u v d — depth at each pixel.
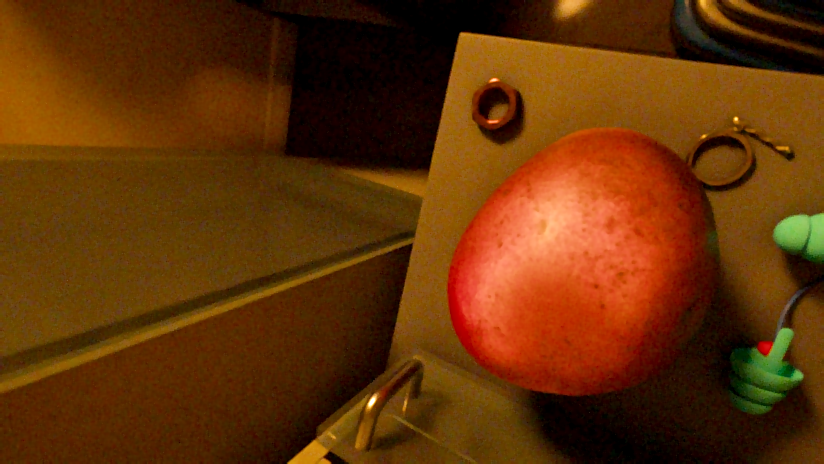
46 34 0.856
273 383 0.302
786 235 0.205
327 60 1.354
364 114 1.326
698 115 0.231
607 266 0.166
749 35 0.716
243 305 0.250
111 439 0.201
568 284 0.170
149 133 1.094
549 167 0.195
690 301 0.172
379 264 0.385
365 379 0.446
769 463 0.247
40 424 0.170
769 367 0.218
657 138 0.242
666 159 0.184
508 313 0.184
